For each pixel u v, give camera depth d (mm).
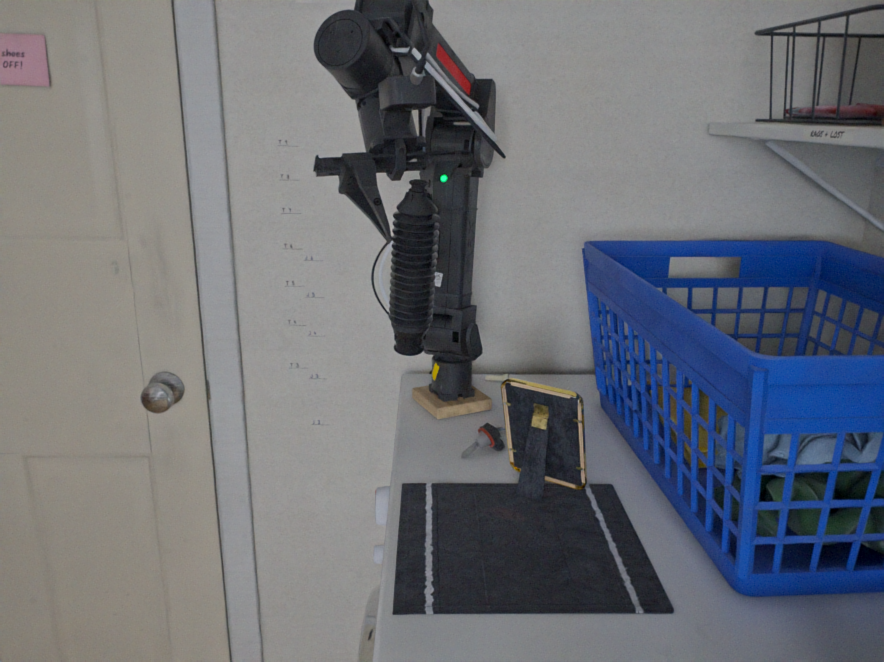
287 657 1475
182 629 1450
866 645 617
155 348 1278
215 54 1125
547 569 710
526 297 1264
